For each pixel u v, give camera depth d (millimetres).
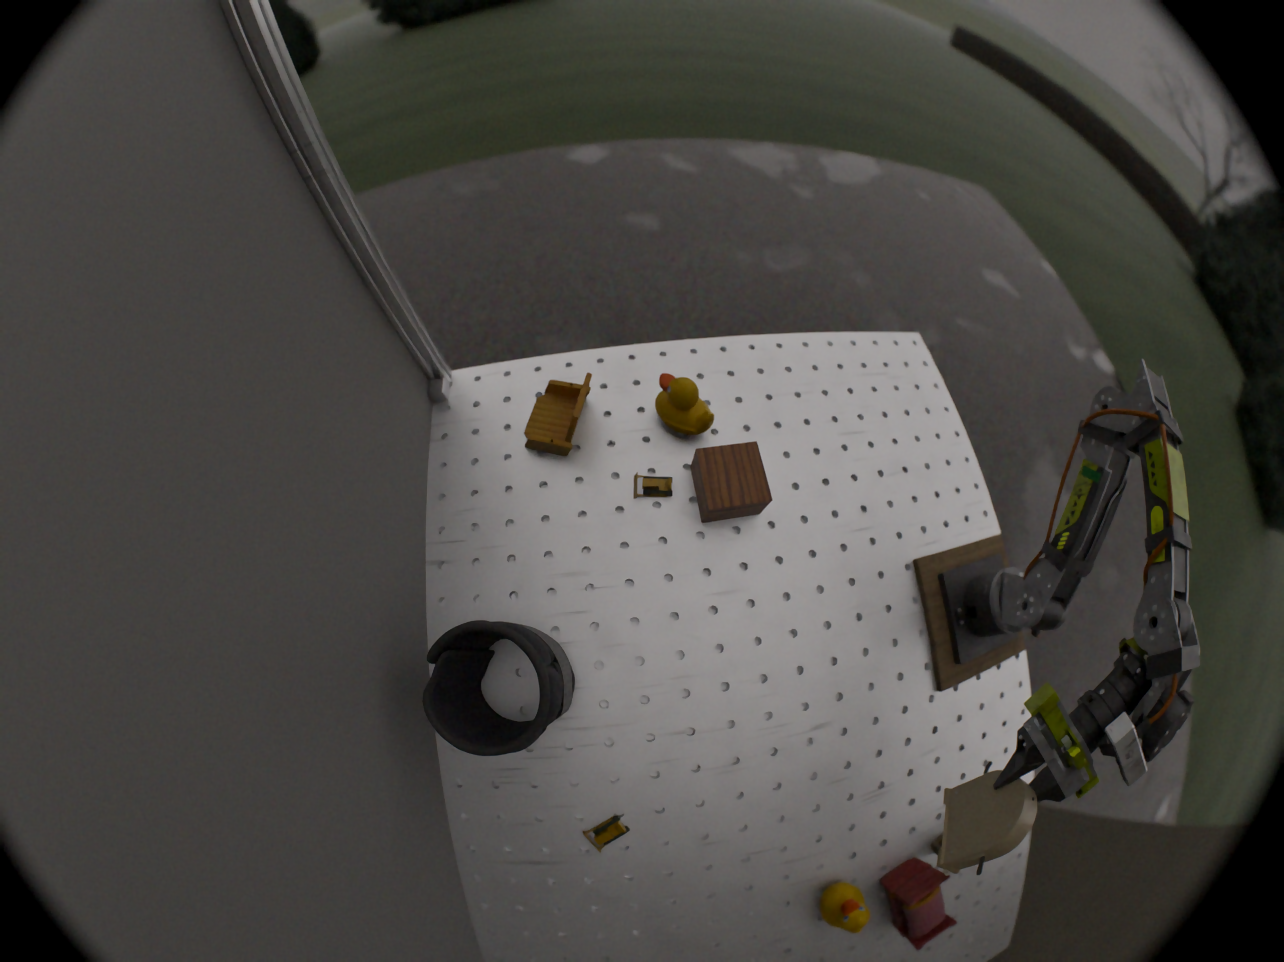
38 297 55
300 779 222
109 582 113
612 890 390
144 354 146
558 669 411
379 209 2285
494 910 372
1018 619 373
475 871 398
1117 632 1110
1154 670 145
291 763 220
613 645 520
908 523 564
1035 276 2037
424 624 524
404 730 404
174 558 167
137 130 82
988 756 414
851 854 395
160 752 111
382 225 2196
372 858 258
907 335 701
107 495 119
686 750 466
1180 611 139
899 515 570
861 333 700
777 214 2088
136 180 101
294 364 313
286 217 276
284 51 167
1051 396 1624
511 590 549
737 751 462
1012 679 456
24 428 60
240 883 113
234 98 158
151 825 78
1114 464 271
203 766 139
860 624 514
